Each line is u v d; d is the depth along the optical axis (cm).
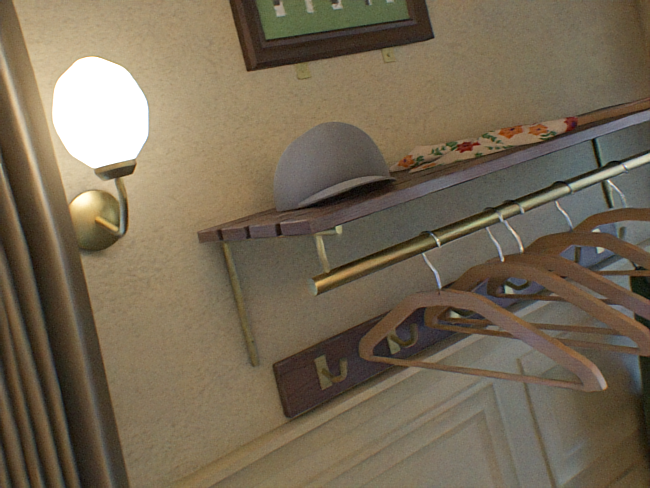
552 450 155.1
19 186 91.8
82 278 96.3
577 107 176.9
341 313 130.7
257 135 125.4
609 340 171.9
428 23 148.9
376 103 141.6
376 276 136.2
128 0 115.1
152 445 108.5
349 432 127.6
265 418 119.5
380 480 130.5
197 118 119.3
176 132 116.8
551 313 160.5
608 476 164.2
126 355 107.9
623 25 191.5
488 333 122.8
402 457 133.0
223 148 121.3
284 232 94.6
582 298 105.5
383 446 130.4
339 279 97.1
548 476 153.8
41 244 91.3
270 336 121.9
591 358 167.5
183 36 119.7
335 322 129.7
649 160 141.0
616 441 166.5
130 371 108.0
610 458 165.4
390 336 133.1
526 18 170.3
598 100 181.9
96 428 91.2
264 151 125.8
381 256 101.9
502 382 150.1
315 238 97.1
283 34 129.8
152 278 111.6
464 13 158.8
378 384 129.0
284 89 129.8
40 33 106.7
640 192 186.6
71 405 93.2
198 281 115.8
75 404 92.6
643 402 165.5
